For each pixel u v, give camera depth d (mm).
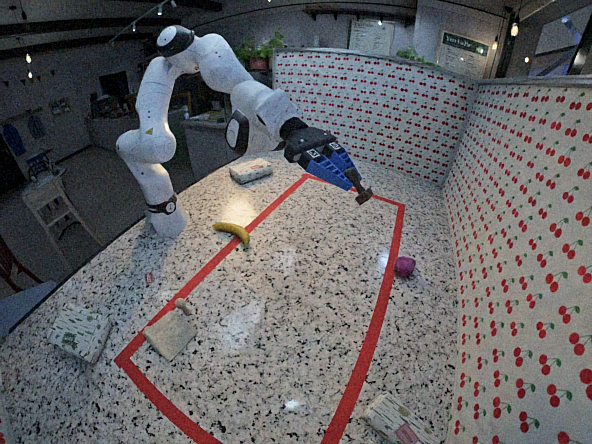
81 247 1529
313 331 474
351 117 1154
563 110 205
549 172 254
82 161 3445
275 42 1271
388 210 891
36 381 198
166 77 460
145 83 431
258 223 772
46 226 987
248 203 866
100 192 2368
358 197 342
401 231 785
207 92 3731
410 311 517
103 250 585
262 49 1245
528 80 303
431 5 1483
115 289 479
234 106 426
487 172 561
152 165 577
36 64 1956
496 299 345
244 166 1013
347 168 366
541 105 274
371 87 995
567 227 191
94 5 1388
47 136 2945
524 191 339
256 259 641
